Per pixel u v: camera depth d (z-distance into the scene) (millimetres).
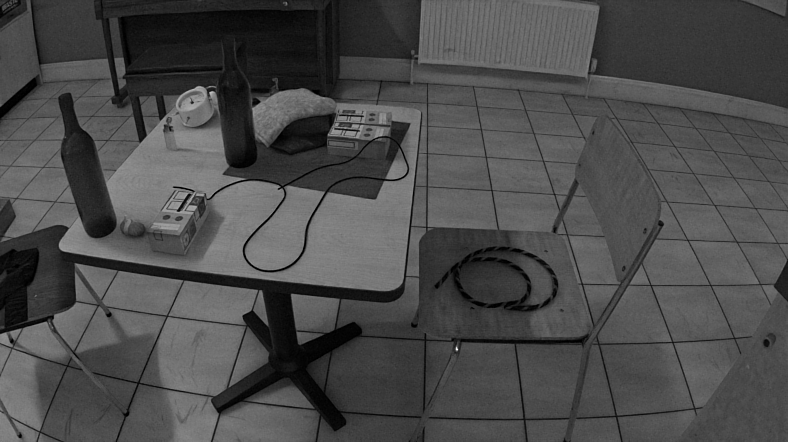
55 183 2370
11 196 2259
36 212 2166
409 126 1349
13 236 2009
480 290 1294
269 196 1080
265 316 1776
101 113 3012
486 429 1450
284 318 1414
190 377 1541
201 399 1479
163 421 1396
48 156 2584
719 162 2808
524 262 1383
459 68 3382
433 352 1684
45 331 1605
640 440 1392
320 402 1463
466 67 3376
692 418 1438
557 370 1628
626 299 1894
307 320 1773
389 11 3201
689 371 1599
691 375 1584
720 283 1961
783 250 2140
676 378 1579
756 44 3082
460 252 1407
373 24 3255
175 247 912
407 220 1033
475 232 1477
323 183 1124
